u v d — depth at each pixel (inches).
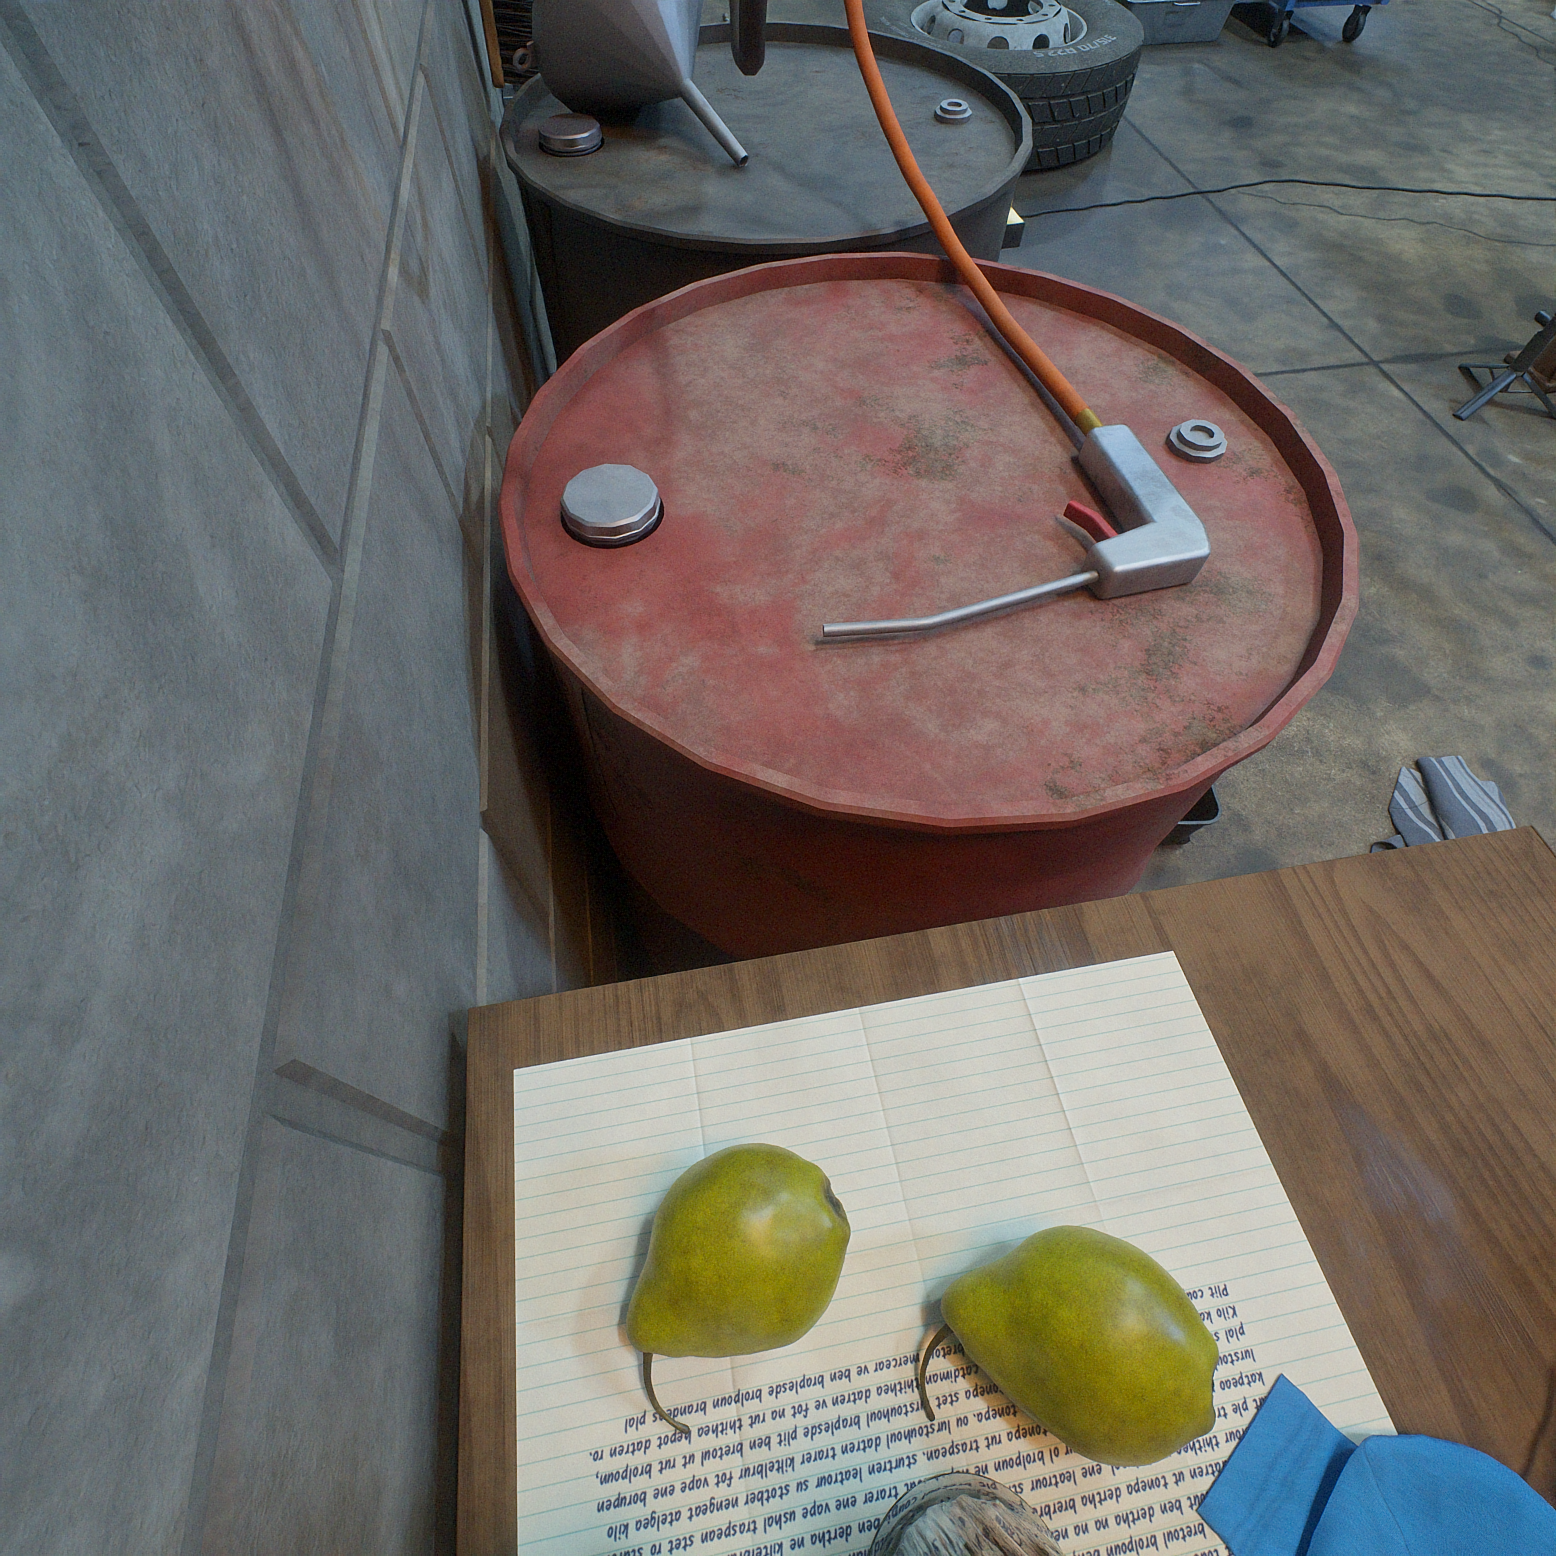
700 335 27.10
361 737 13.03
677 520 22.15
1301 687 18.22
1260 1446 11.60
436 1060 14.27
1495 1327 12.46
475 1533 11.13
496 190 39.56
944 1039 14.74
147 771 7.76
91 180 8.47
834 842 18.41
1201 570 21.21
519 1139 13.81
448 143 28.46
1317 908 16.18
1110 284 94.17
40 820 6.40
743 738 18.24
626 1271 12.78
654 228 29.69
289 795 10.44
